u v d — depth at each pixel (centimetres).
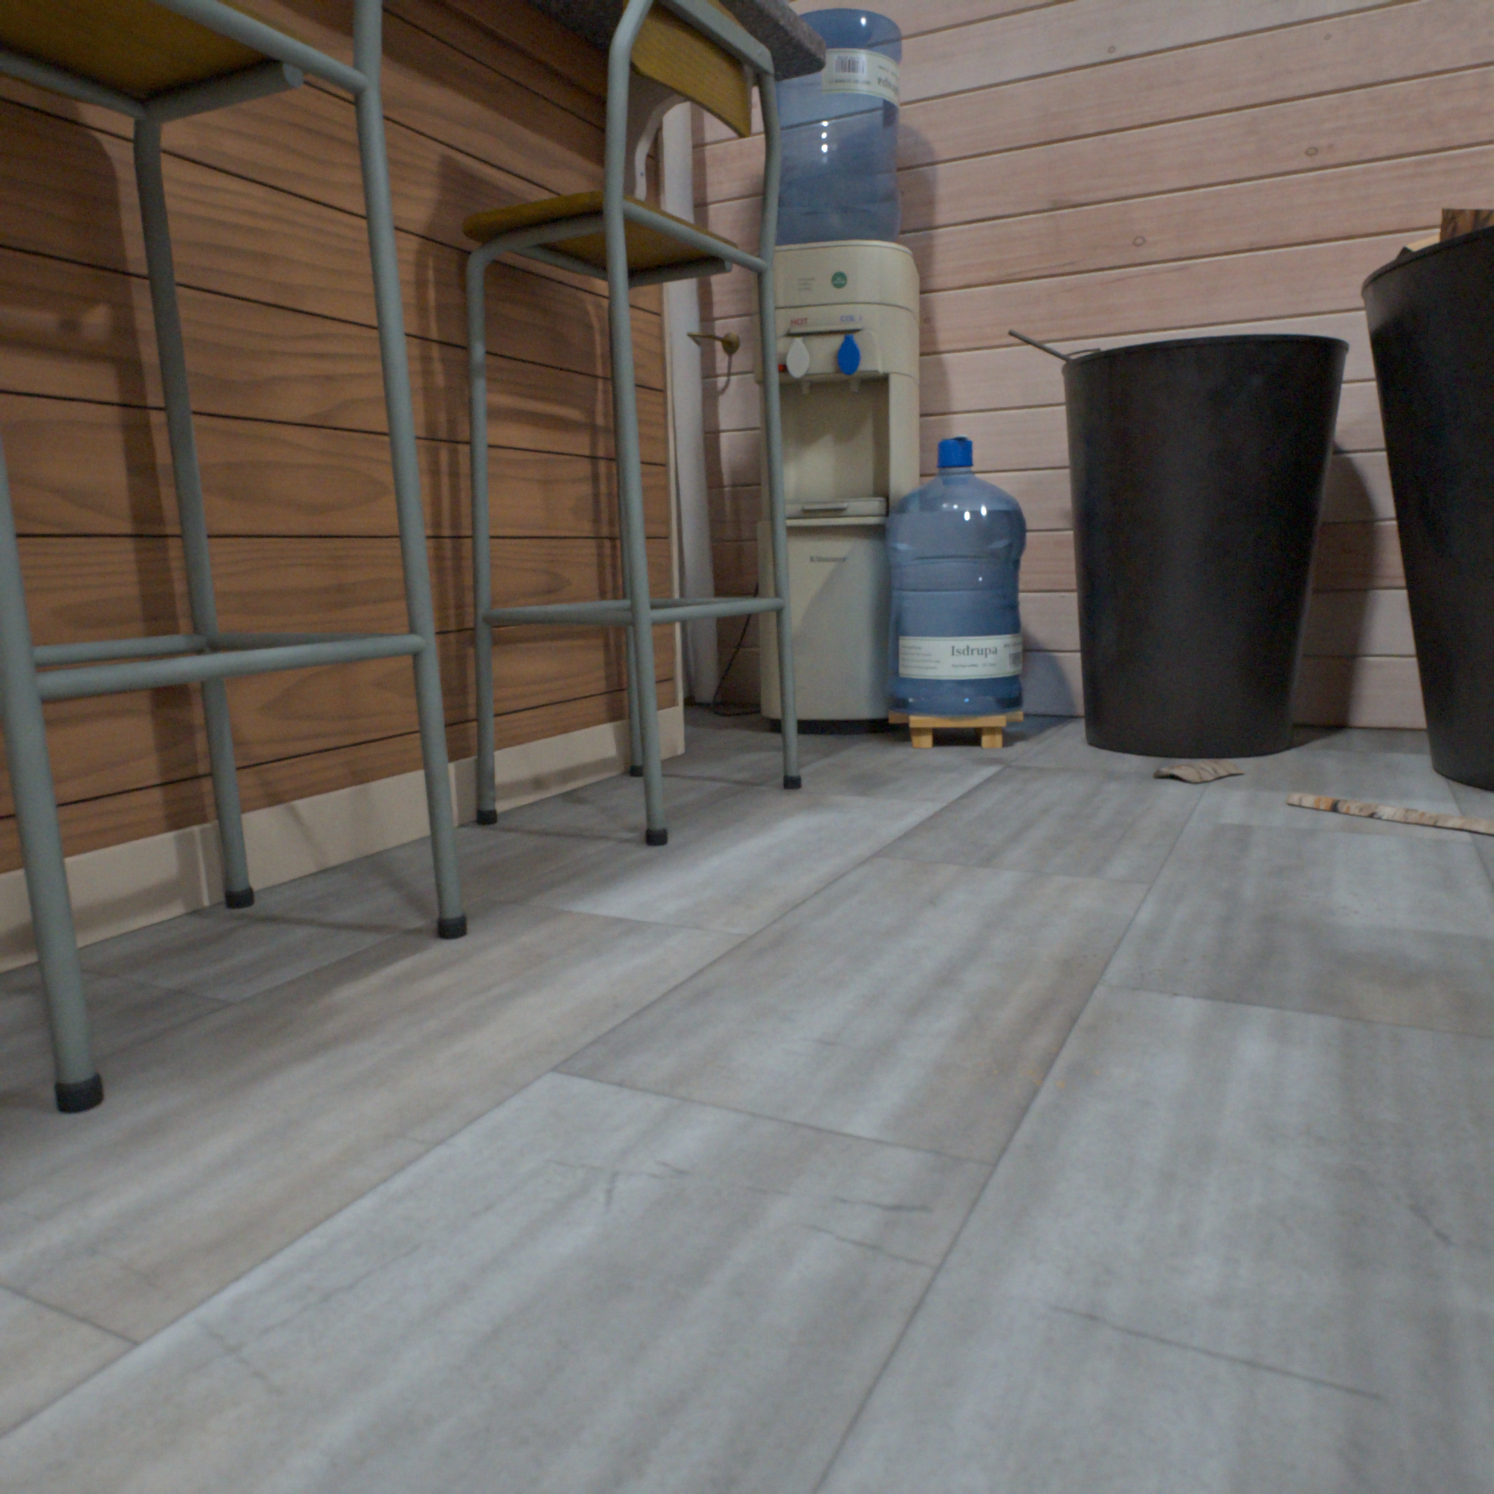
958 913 110.6
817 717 220.2
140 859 111.5
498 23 149.9
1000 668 200.2
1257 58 202.9
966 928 106.2
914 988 91.9
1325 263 203.3
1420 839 133.6
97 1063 81.7
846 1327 51.9
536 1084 76.7
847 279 205.9
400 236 138.8
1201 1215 59.9
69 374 103.9
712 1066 78.8
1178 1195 61.7
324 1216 61.8
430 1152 68.2
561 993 92.8
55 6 83.7
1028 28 218.6
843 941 103.5
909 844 137.2
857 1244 58.1
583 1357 50.4
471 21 147.1
